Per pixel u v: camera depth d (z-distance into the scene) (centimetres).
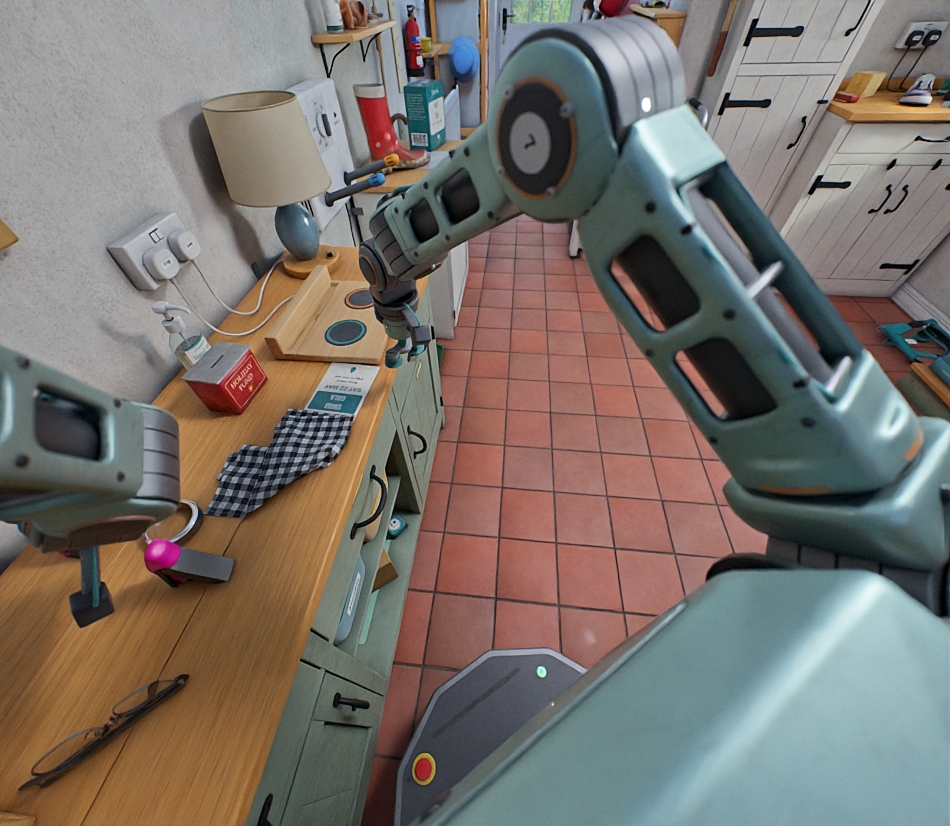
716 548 131.4
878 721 14.2
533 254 270.9
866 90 179.6
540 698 85.4
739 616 18.2
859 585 17.4
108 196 66.2
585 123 19.8
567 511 141.8
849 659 15.4
